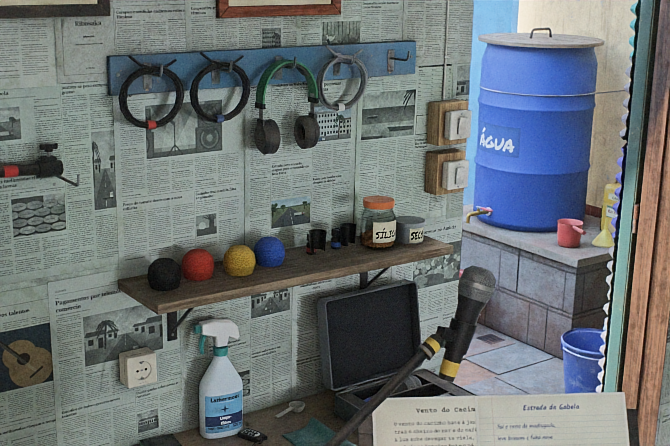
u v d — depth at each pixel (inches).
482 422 56.98
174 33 79.86
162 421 87.19
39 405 80.25
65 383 81.07
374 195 95.21
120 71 77.33
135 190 80.88
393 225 90.80
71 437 82.47
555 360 186.73
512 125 191.85
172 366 86.59
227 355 89.60
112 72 76.98
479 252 200.83
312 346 94.97
